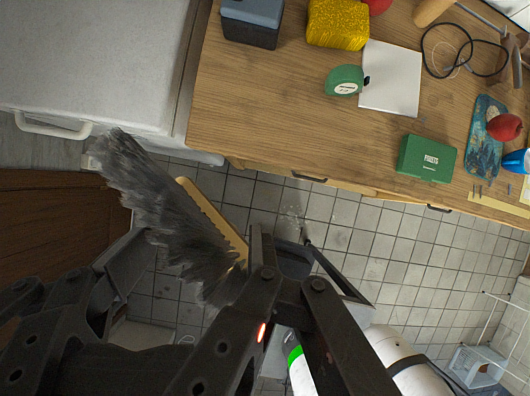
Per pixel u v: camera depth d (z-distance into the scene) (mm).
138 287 1266
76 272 62
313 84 351
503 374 1500
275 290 62
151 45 339
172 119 402
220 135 350
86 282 60
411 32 351
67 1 305
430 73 363
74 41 321
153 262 1251
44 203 605
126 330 1204
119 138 104
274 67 340
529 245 1569
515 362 1438
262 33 291
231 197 1236
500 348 1601
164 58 346
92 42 326
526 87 394
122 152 103
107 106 348
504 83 387
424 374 275
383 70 351
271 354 565
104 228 962
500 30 335
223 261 104
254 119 351
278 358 569
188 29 369
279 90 347
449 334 1607
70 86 334
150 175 108
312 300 59
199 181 1203
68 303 52
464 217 1431
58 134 358
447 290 1521
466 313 1592
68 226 734
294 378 428
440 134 389
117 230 1066
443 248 1451
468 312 1593
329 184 1120
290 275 1008
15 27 299
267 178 1240
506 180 425
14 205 501
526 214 448
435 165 376
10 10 292
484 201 425
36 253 604
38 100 330
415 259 1438
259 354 53
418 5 343
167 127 390
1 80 313
